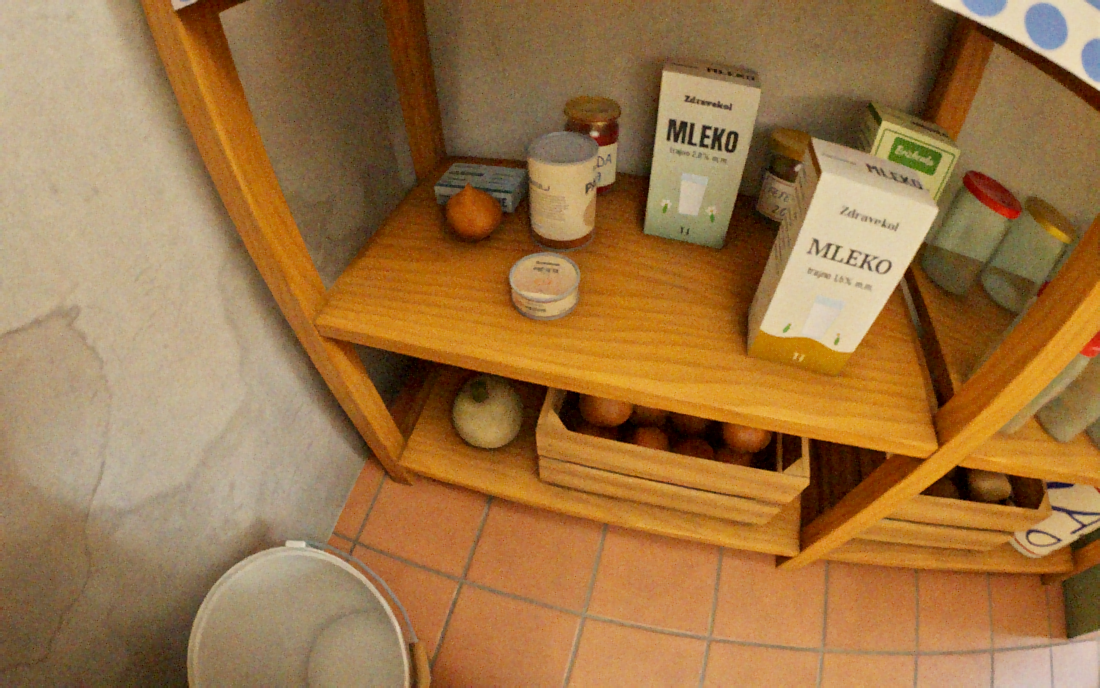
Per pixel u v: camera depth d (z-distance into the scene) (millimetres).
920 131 333
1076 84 168
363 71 568
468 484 688
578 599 663
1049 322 216
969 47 303
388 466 737
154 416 365
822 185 268
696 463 519
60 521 254
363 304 467
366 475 801
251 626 481
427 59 538
